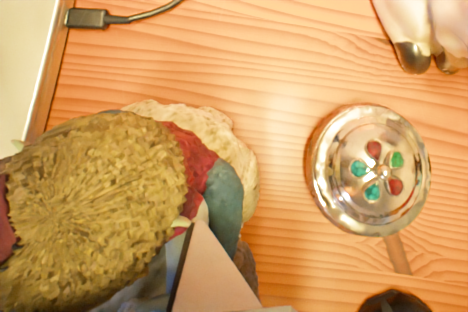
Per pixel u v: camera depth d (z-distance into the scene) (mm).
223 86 260
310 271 241
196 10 271
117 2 266
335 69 273
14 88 230
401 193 212
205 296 110
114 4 265
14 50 234
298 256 242
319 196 226
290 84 266
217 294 111
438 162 266
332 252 245
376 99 271
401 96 274
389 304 234
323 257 244
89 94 250
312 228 247
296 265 241
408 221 221
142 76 256
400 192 212
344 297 241
